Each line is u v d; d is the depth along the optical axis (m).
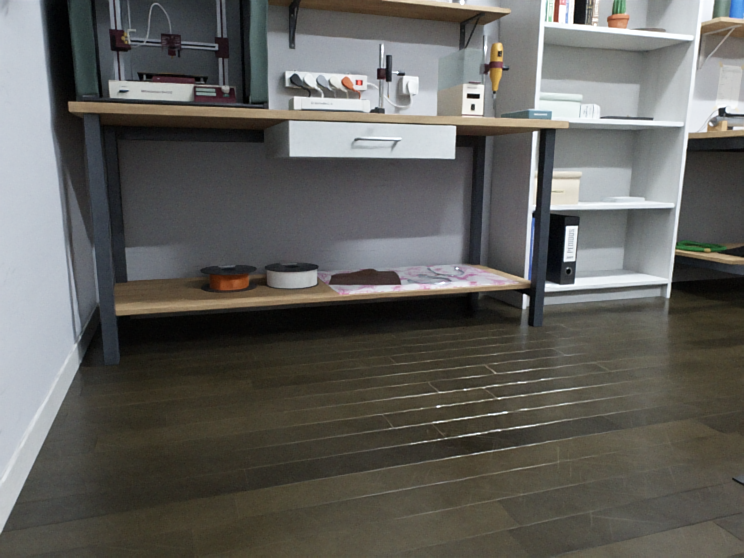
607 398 1.521
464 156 2.599
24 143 1.276
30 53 1.384
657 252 2.758
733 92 3.006
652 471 1.156
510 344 1.982
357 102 2.084
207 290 2.036
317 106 2.043
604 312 2.434
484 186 2.658
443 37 2.465
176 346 1.934
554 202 2.494
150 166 2.199
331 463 1.177
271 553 0.902
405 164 2.518
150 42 1.866
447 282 2.178
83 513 1.003
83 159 2.111
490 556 0.899
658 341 2.029
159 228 2.251
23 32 1.328
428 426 1.348
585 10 2.403
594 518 0.999
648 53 2.746
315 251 2.465
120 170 2.169
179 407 1.445
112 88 1.677
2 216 1.082
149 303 1.851
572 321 2.287
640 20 2.737
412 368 1.737
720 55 2.937
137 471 1.141
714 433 1.325
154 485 1.092
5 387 1.041
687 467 1.173
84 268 1.989
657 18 2.686
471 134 2.451
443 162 2.572
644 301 2.643
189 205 2.269
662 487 1.098
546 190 2.106
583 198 2.825
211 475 1.128
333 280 2.228
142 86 1.700
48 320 1.406
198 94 1.720
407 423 1.363
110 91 1.677
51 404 1.356
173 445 1.248
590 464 1.181
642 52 2.774
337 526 0.971
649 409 1.454
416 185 2.553
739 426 1.362
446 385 1.603
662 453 1.229
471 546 0.922
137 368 1.721
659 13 2.673
